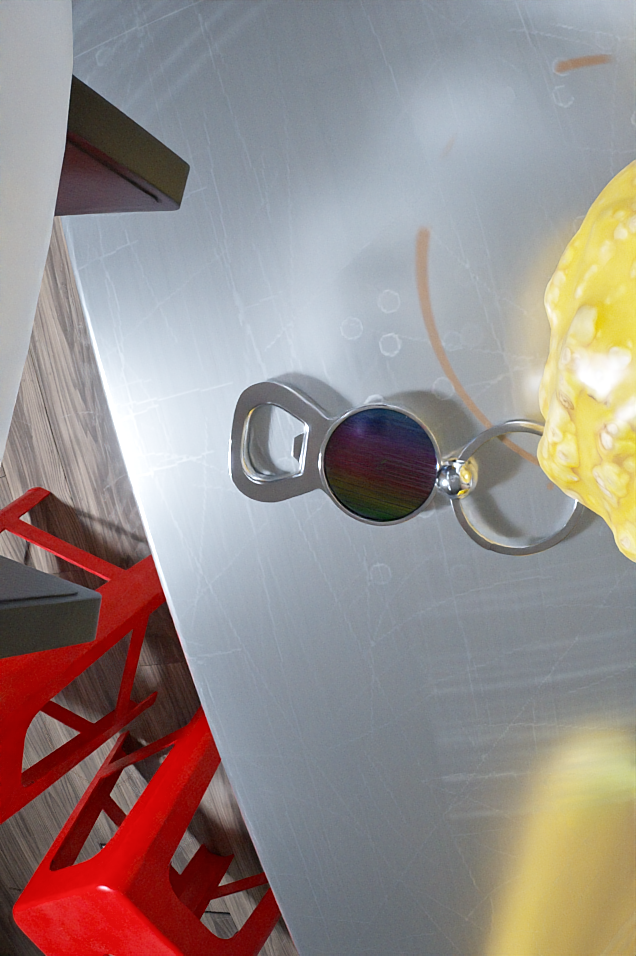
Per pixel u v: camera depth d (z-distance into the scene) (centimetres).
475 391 14.6
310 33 13.6
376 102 13.7
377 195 14.2
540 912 17.3
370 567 16.1
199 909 106.5
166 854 80.4
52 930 78.0
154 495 17.2
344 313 14.9
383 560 16.0
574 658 15.4
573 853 16.6
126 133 5.0
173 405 16.5
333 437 15.2
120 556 112.9
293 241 14.8
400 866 18.0
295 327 15.3
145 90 14.8
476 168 13.5
